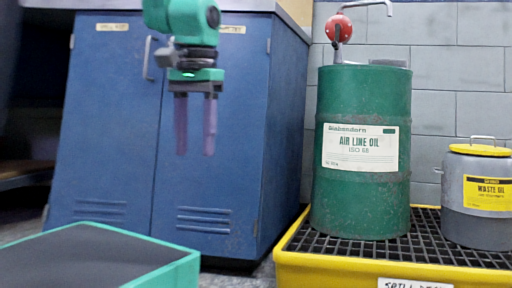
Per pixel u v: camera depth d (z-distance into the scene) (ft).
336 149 3.743
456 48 5.355
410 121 4.002
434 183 5.193
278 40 3.911
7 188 4.689
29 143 5.952
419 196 5.187
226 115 3.633
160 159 3.660
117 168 3.701
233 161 3.574
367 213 3.596
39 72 5.020
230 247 3.486
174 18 1.826
